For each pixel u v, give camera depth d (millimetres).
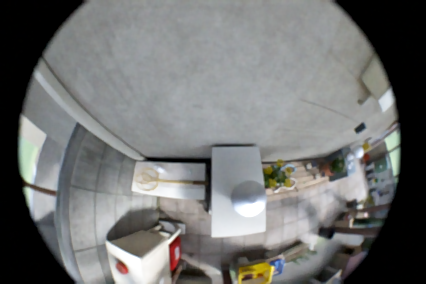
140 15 86
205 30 151
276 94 311
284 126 482
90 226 256
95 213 334
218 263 872
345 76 128
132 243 412
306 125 452
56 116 231
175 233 871
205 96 345
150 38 150
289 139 610
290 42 139
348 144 649
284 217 1098
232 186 554
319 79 201
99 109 330
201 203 1264
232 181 566
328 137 546
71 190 215
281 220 1085
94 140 422
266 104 362
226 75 268
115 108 350
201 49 197
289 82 254
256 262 703
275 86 281
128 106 355
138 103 349
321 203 1073
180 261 850
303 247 697
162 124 488
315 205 1084
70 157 239
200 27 144
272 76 250
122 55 166
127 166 749
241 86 301
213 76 273
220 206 510
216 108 399
